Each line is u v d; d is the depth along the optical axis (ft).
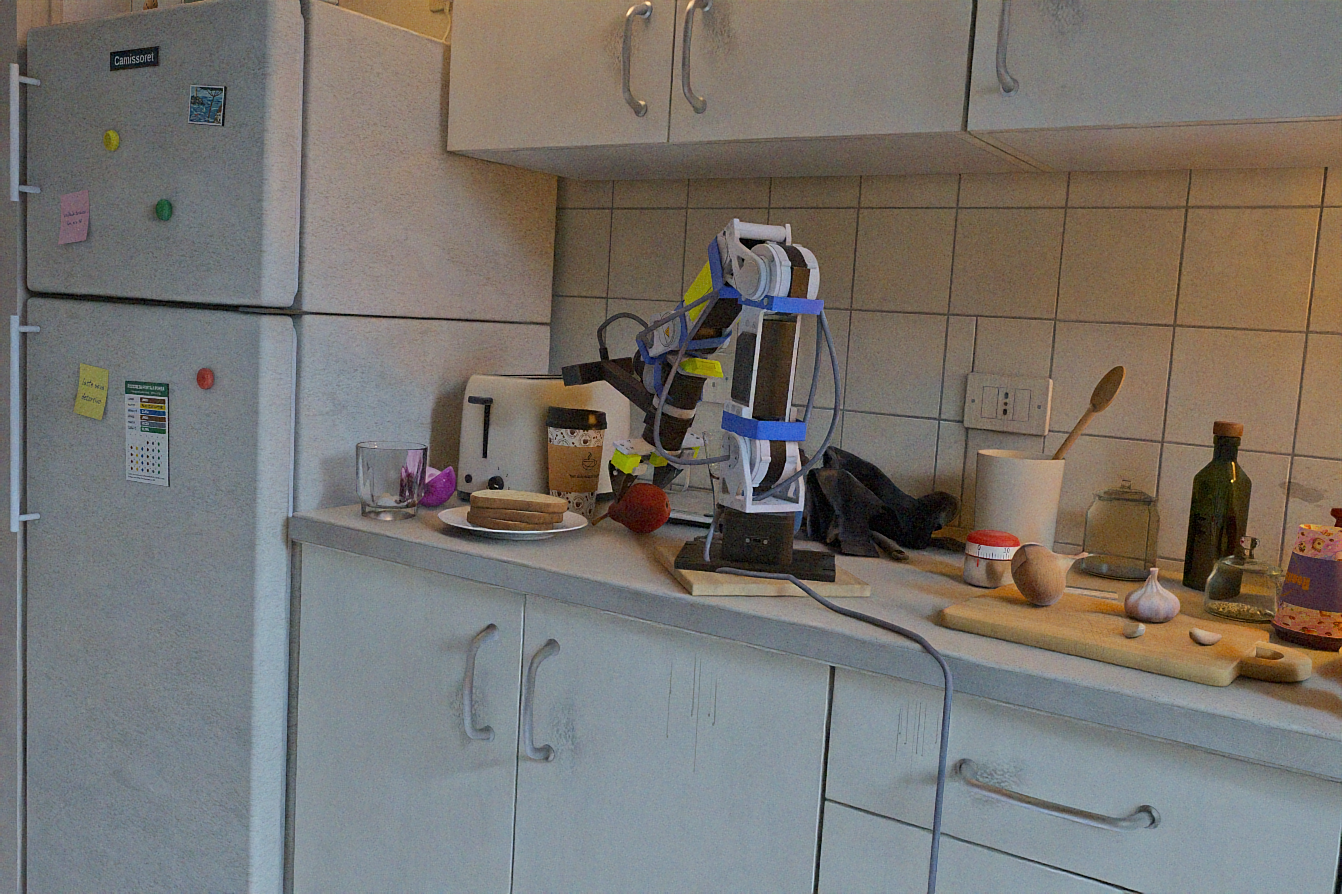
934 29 4.332
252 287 5.058
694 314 4.622
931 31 4.338
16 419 5.948
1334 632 3.790
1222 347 4.849
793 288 4.151
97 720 5.922
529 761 4.547
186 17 5.202
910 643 3.594
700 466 6.287
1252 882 3.148
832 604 3.919
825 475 5.235
